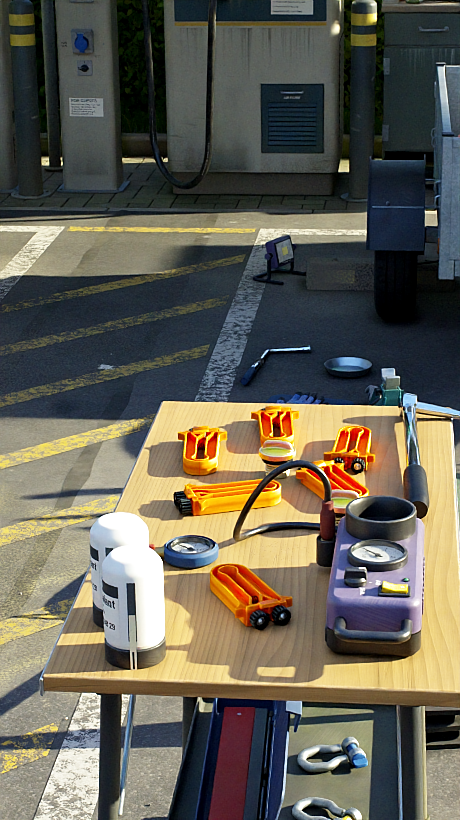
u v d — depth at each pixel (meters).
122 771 1.958
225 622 1.924
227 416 2.596
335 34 7.512
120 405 4.972
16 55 7.595
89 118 7.798
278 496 2.253
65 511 4.204
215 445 2.438
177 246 6.854
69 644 1.877
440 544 2.125
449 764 3.052
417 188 5.525
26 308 5.995
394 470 2.370
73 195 7.838
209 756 2.621
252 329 5.709
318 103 7.604
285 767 2.346
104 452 4.601
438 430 2.524
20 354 5.468
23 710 3.258
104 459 4.550
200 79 7.628
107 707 1.899
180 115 7.692
